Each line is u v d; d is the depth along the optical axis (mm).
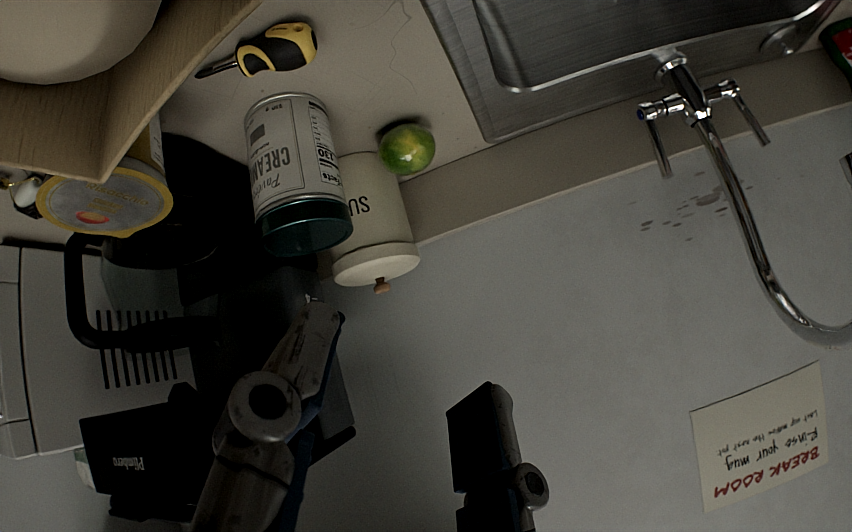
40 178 234
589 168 431
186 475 204
